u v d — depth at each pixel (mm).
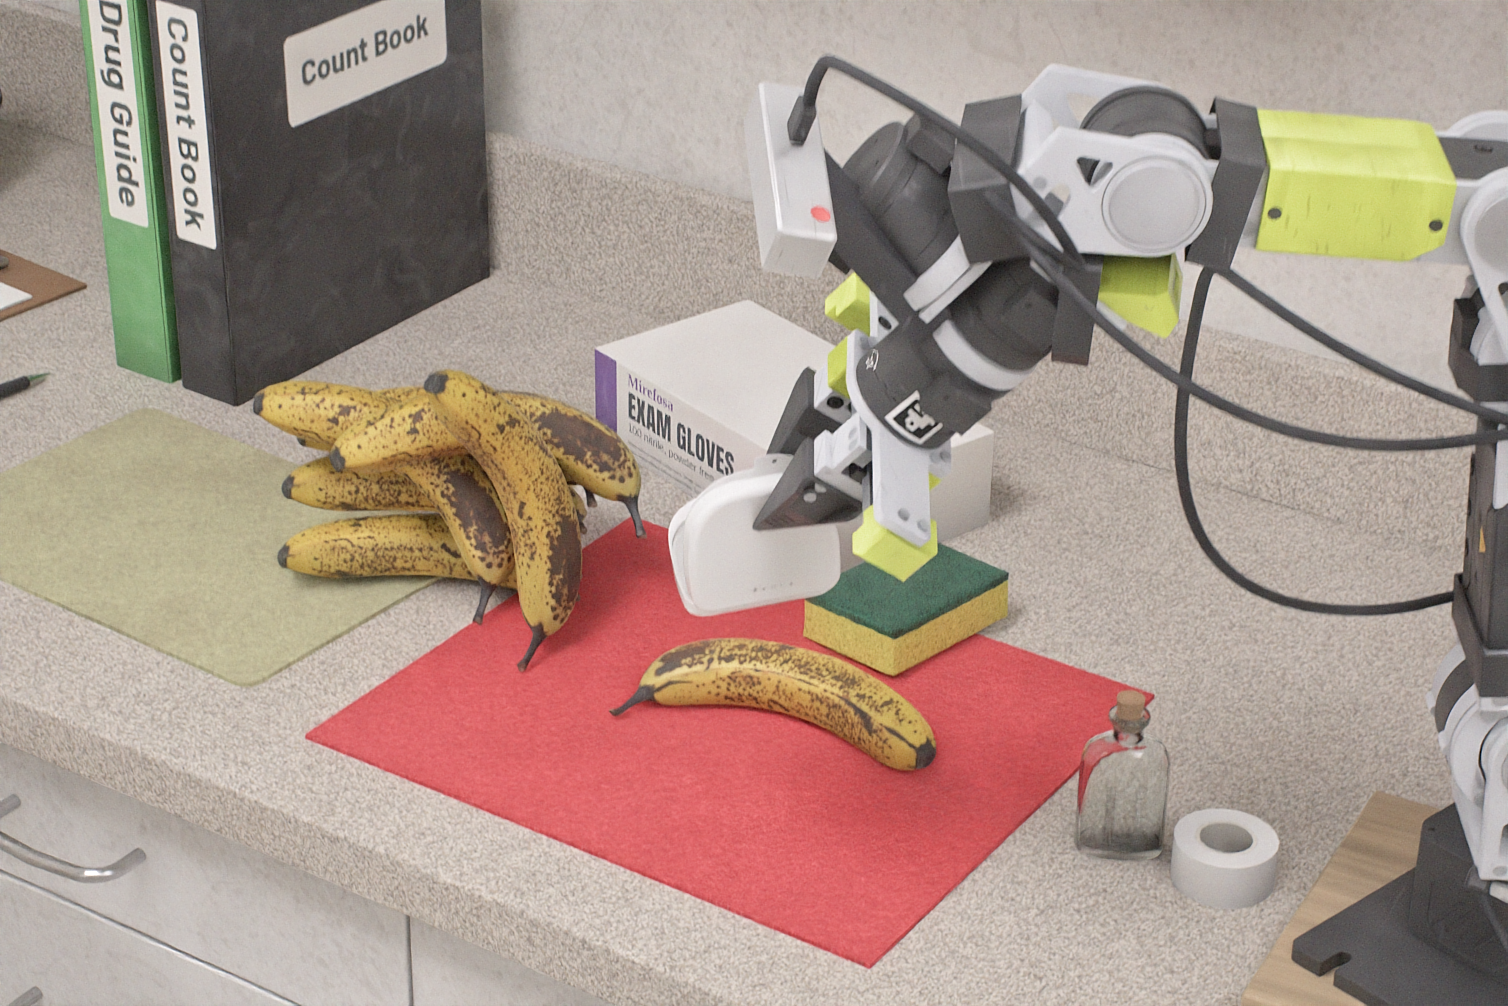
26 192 2302
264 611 1762
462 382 1643
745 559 1421
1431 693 1444
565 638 1741
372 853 1565
